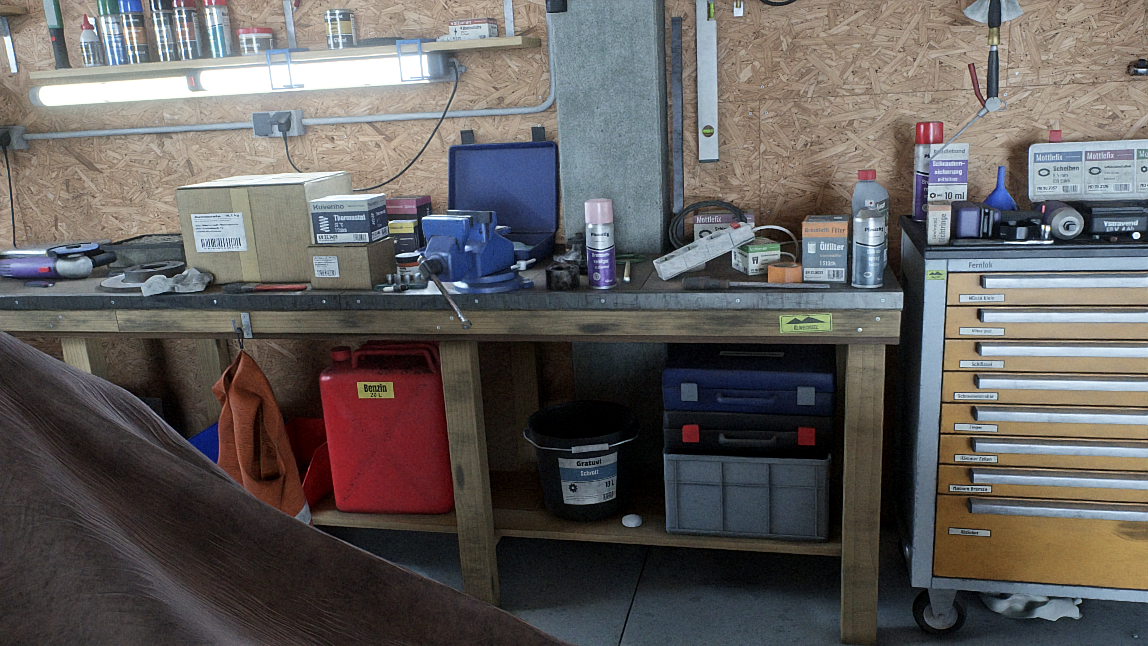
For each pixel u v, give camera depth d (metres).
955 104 2.367
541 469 2.405
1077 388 1.879
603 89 2.383
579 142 2.434
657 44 2.336
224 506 0.750
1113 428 1.915
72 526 0.611
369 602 0.764
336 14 2.543
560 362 2.811
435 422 2.404
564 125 2.431
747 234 2.133
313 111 2.774
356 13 2.662
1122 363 1.876
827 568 2.510
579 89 2.397
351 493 2.497
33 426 0.692
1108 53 2.258
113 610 0.564
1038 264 1.861
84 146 2.988
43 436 0.692
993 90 1.968
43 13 2.892
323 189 2.389
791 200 2.525
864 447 2.034
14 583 0.573
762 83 2.460
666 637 2.242
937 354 1.954
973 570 2.066
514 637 0.795
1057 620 2.218
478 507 2.302
